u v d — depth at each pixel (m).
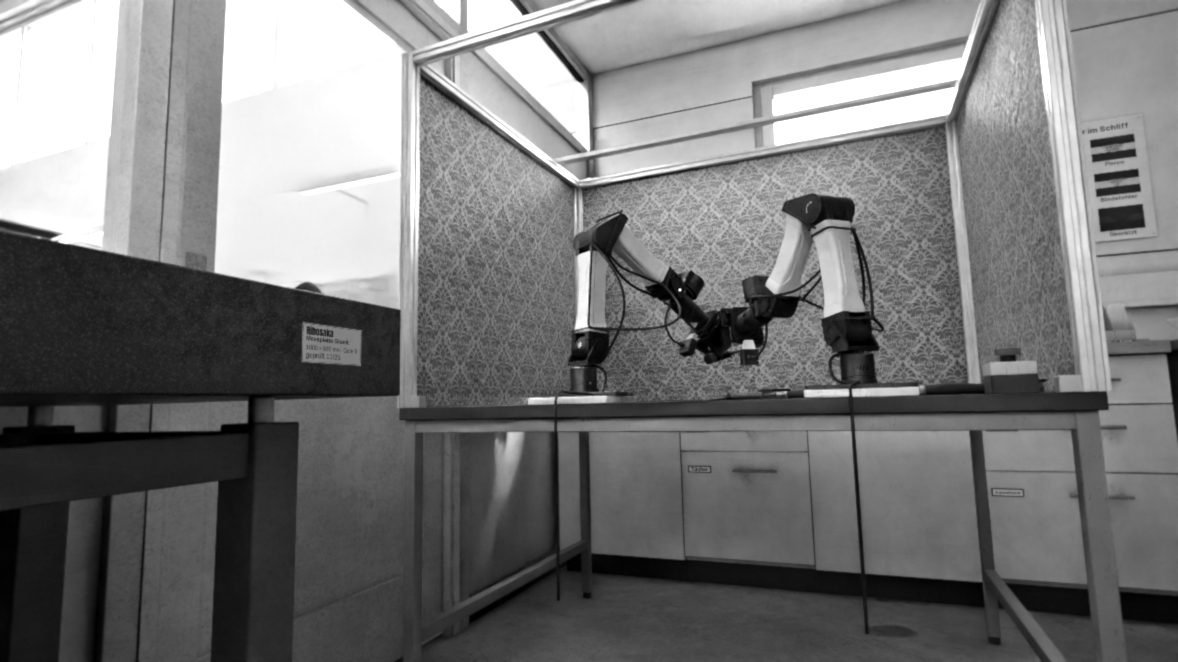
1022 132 1.273
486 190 1.897
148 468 0.584
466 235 1.781
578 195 2.492
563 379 2.312
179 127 1.227
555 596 2.340
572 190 2.502
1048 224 1.151
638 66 3.369
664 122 3.281
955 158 1.966
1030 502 2.029
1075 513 1.982
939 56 2.796
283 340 0.653
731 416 1.167
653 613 2.126
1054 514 2.002
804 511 2.288
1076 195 0.975
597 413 1.267
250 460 0.681
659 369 2.319
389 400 1.824
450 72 2.163
